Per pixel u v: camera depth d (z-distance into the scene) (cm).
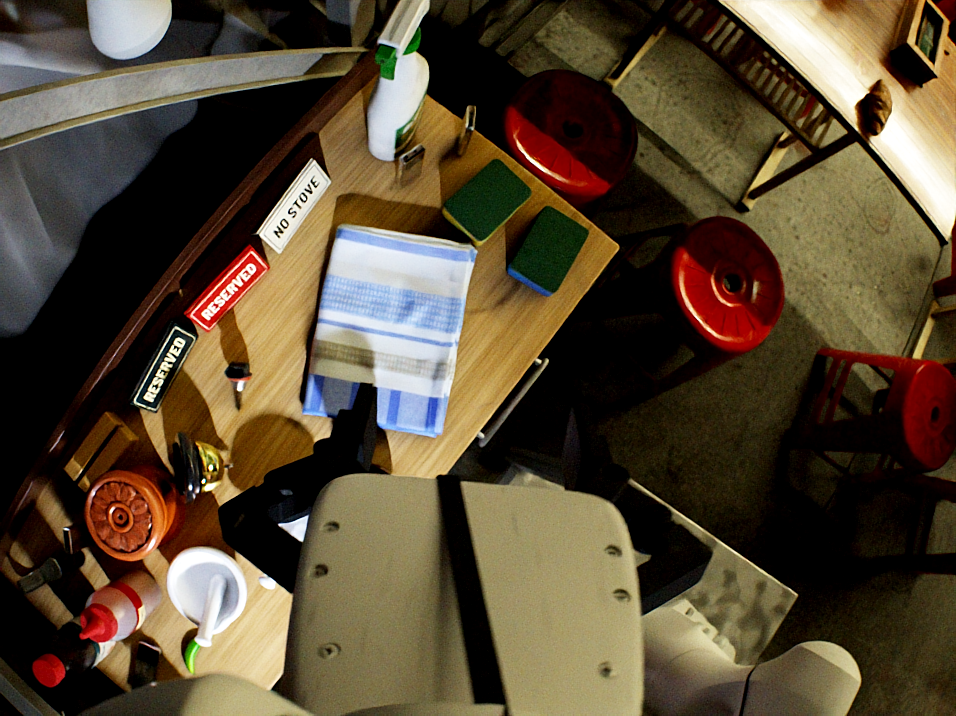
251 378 73.1
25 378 144.8
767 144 185.4
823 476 177.4
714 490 171.1
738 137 183.7
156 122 110.4
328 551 16.8
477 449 162.4
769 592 86.9
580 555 17.6
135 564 68.4
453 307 75.3
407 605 15.1
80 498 68.0
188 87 54.8
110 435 67.8
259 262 72.3
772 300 129.0
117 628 54.9
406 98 65.1
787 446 176.1
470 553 16.6
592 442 24.0
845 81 106.4
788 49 104.6
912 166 107.4
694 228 127.6
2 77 62.7
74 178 97.2
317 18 133.1
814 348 180.7
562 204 80.9
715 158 181.4
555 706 12.7
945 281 186.7
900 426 133.4
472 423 76.5
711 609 85.2
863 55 108.6
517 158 123.1
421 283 75.7
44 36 65.1
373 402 25.4
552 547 17.7
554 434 165.7
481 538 17.7
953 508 186.7
